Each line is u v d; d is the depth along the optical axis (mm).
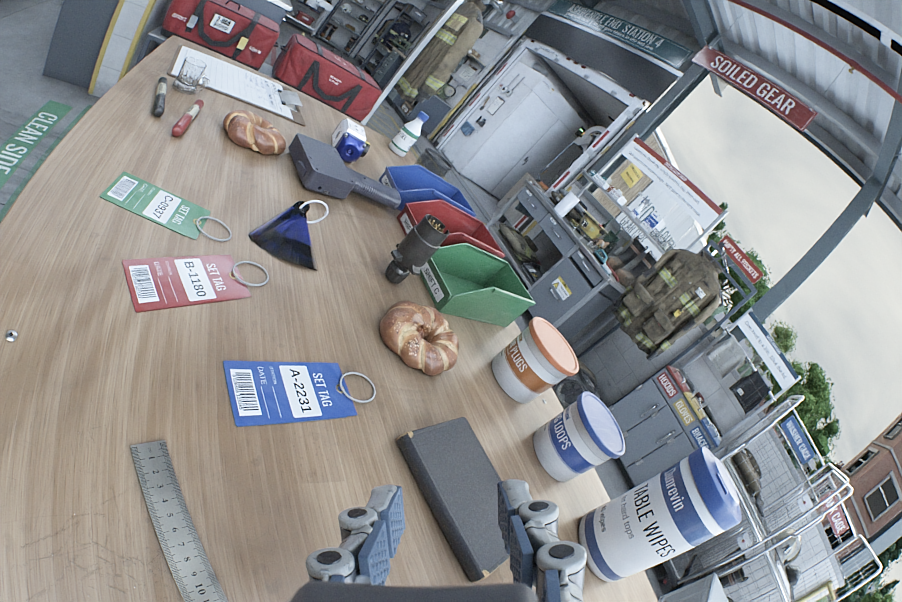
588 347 3508
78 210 257
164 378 239
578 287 2962
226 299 329
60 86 1296
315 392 330
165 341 258
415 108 5880
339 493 277
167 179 369
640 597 399
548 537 105
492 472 380
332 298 437
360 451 319
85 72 1379
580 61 4283
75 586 109
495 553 303
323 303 421
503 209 3744
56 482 139
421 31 7643
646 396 2572
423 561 276
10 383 145
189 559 169
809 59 1862
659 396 2496
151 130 399
